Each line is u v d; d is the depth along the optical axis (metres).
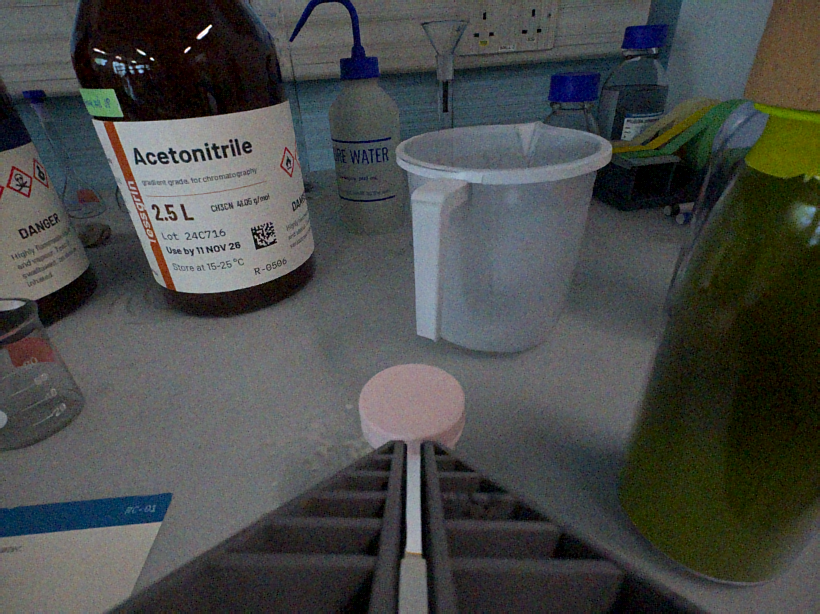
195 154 0.293
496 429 0.245
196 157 0.294
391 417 0.153
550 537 0.081
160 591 0.063
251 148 0.310
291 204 0.354
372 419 0.153
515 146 0.318
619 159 0.504
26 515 0.215
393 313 0.352
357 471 0.111
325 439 0.245
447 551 0.073
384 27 0.620
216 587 0.070
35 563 0.195
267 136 0.317
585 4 0.647
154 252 0.338
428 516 0.089
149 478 0.230
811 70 0.099
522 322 0.273
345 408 0.265
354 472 0.110
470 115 0.751
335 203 0.597
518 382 0.276
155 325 0.357
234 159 0.305
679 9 0.722
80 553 0.197
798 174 0.110
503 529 0.082
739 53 0.585
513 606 0.069
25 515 0.215
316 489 0.099
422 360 0.300
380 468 0.121
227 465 0.234
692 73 0.661
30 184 0.339
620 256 0.416
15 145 0.329
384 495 0.096
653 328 0.317
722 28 0.605
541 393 0.267
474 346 0.310
